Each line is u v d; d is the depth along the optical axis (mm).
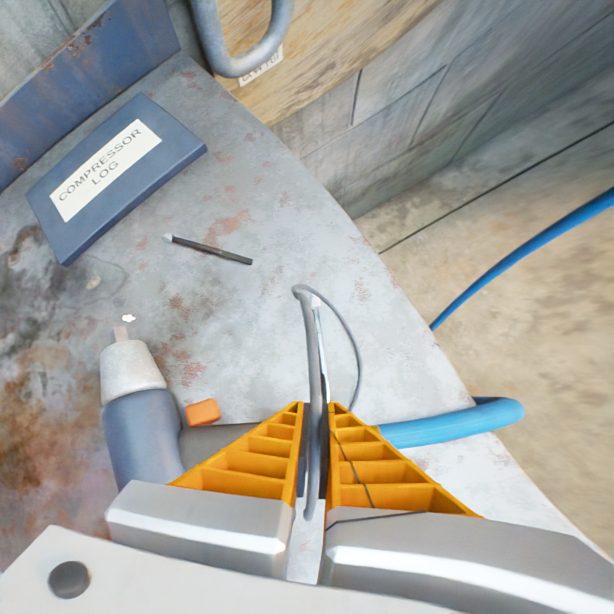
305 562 247
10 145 426
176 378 321
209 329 313
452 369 217
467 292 549
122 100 408
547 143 826
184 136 338
